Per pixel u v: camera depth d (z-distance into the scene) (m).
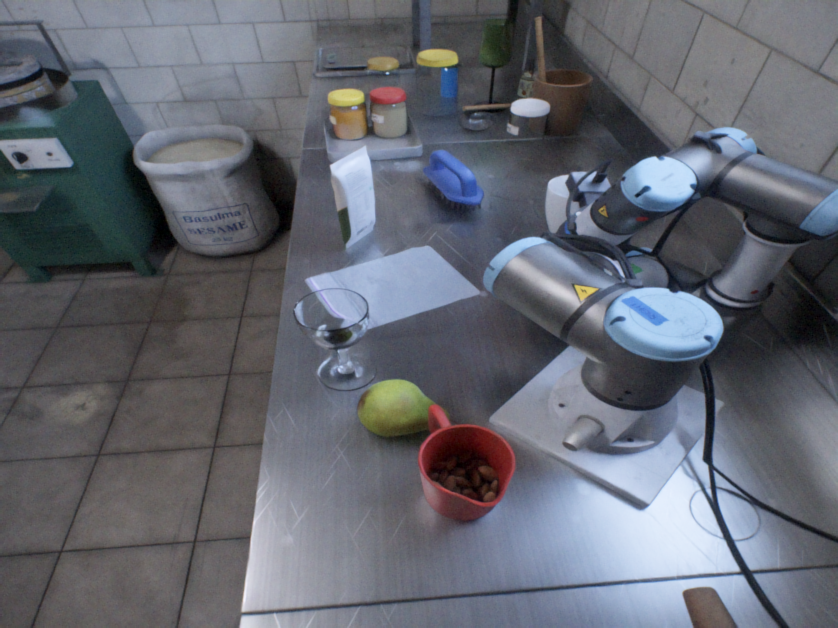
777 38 0.692
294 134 2.145
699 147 0.552
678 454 0.573
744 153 0.537
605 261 0.576
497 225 0.920
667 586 0.487
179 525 1.355
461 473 0.536
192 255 2.195
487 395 0.650
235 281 2.068
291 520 0.537
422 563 0.505
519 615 0.471
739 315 0.642
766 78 0.718
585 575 0.495
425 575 0.497
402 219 0.936
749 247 0.569
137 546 1.320
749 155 0.534
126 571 1.273
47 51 1.812
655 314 0.463
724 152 0.542
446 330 0.733
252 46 1.849
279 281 2.066
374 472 0.575
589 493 0.555
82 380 1.710
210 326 1.886
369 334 0.729
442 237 0.895
